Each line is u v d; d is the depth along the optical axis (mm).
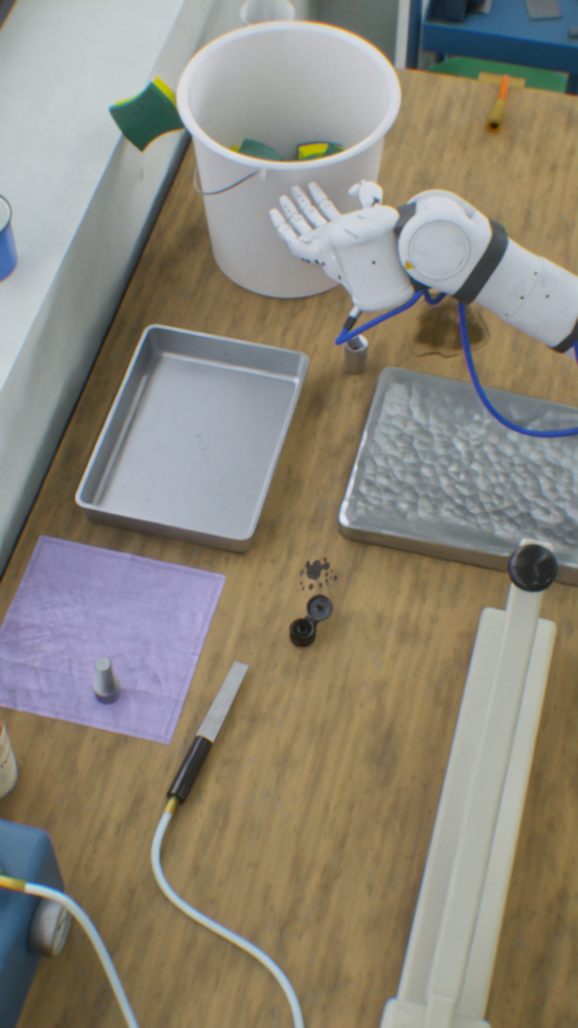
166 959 1614
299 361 2034
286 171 1932
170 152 2307
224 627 1842
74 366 2063
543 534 1909
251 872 1667
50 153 2037
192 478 1966
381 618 1847
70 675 1806
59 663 1816
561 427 1993
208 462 1980
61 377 2018
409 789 1720
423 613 1850
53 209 1977
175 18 2194
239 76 2103
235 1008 1584
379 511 1904
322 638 1832
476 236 1668
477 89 2388
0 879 1480
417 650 1822
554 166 2288
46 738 1761
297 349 2090
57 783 1729
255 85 2125
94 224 2023
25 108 2088
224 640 1832
